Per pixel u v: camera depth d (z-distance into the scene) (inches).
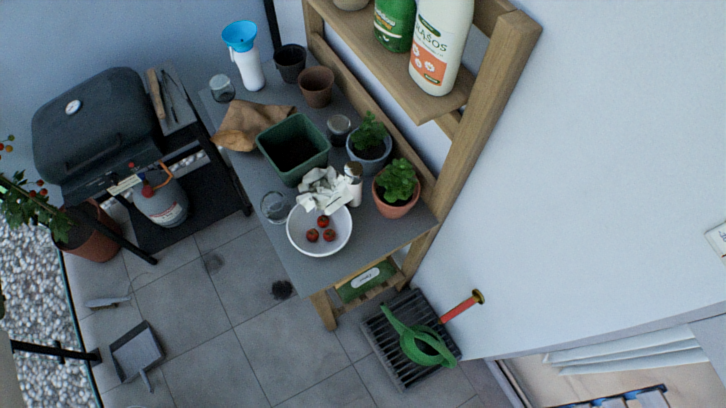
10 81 42.21
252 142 37.47
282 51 42.13
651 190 15.47
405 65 23.63
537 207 24.61
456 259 41.97
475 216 33.39
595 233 20.40
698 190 13.03
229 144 40.07
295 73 41.73
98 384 59.68
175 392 59.66
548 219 24.07
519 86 20.71
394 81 23.03
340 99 42.45
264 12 58.32
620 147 16.17
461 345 55.21
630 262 18.60
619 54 13.82
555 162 21.02
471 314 45.52
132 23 47.36
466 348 53.64
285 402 59.30
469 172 29.30
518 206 26.64
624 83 14.32
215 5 52.52
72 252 60.10
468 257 38.80
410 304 64.11
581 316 24.98
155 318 65.16
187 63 58.72
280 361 62.19
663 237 15.81
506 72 18.37
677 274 15.71
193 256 70.23
